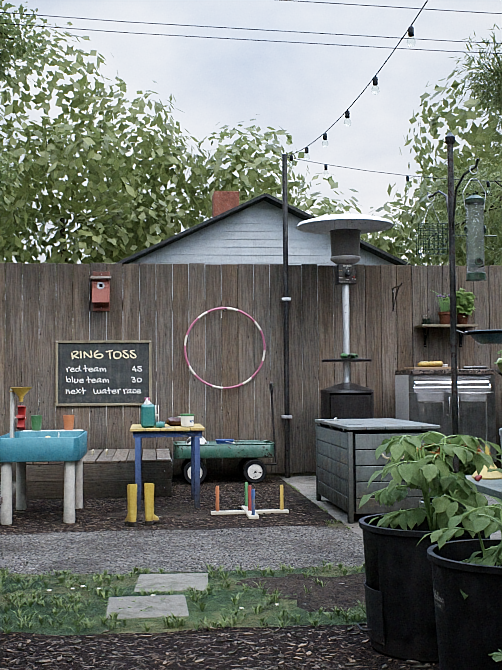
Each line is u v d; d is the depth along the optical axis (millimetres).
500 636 2171
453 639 2255
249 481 7458
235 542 4731
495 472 3382
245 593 3603
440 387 7557
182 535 4970
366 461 5363
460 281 8248
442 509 2692
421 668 2641
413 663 2690
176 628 3099
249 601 3471
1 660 2756
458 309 8067
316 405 8057
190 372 7954
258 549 4539
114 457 6920
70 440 5415
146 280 7951
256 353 8022
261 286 8055
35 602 3481
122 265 7936
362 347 8124
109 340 7876
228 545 4656
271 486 7266
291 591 3629
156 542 4759
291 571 4013
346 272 7538
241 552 4463
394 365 8147
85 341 7853
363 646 2872
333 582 3786
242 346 8012
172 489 7113
